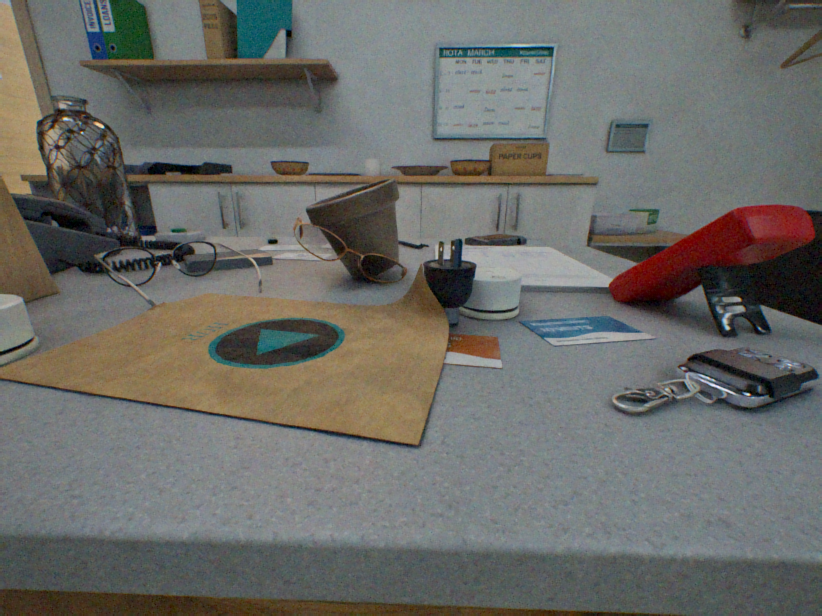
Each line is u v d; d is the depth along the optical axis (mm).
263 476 149
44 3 1953
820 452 164
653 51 1932
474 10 1900
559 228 1784
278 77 1989
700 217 2190
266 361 245
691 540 123
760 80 1957
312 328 303
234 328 302
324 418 183
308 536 124
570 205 1748
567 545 122
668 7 1869
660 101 2004
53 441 169
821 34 1678
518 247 682
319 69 1852
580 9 1884
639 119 2035
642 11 1878
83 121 625
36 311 345
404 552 122
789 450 166
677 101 2001
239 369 234
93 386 212
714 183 2127
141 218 2275
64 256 513
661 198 2163
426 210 1777
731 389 201
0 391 211
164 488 143
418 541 123
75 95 2090
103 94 2084
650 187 2145
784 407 198
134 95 1998
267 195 1780
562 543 122
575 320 325
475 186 1735
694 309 359
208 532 125
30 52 2018
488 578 125
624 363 247
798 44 1901
